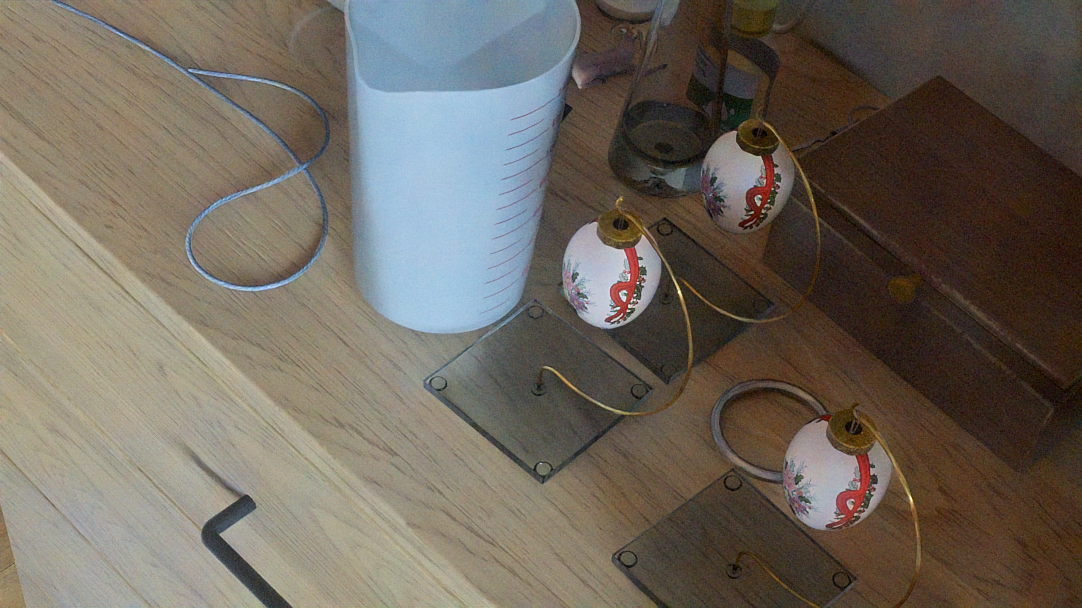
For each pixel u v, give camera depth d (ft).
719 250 3.343
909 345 3.112
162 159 3.341
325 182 3.348
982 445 3.093
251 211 3.276
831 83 3.712
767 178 2.790
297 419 2.964
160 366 3.275
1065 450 3.106
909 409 3.130
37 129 3.359
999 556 2.935
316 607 3.343
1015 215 3.104
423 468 2.926
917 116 3.255
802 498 2.447
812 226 3.163
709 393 3.103
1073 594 2.899
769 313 3.248
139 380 3.399
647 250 2.636
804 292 3.272
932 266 2.995
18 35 3.533
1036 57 3.431
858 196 3.091
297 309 3.128
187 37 3.584
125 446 3.671
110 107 3.421
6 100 3.403
